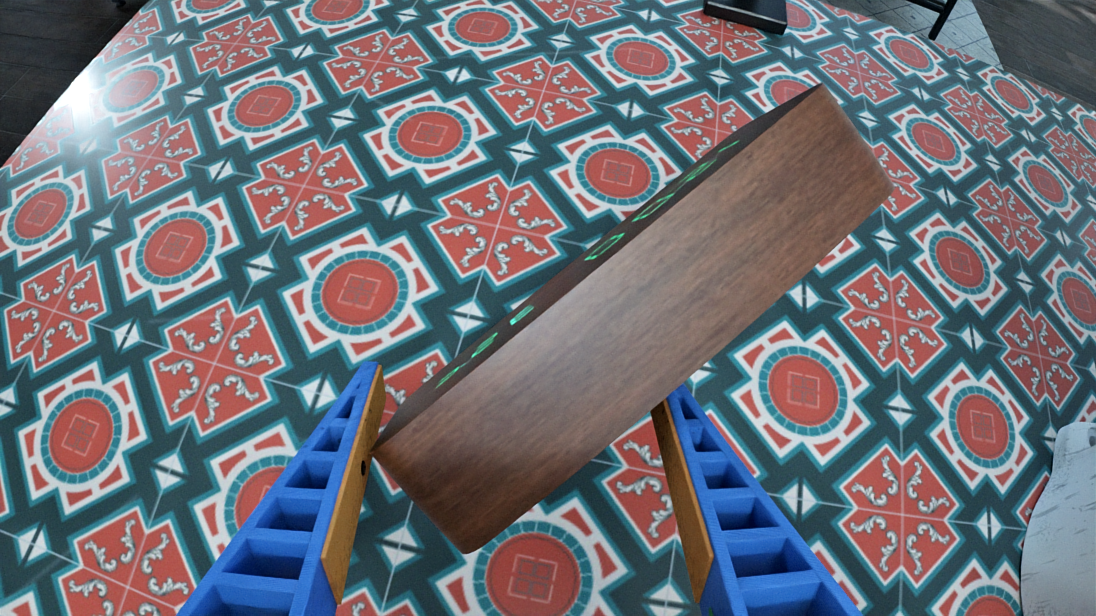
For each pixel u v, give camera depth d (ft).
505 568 0.758
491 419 0.482
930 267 1.091
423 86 1.175
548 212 1.049
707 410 0.899
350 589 0.719
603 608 0.745
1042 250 1.165
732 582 0.364
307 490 0.411
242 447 0.791
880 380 0.955
